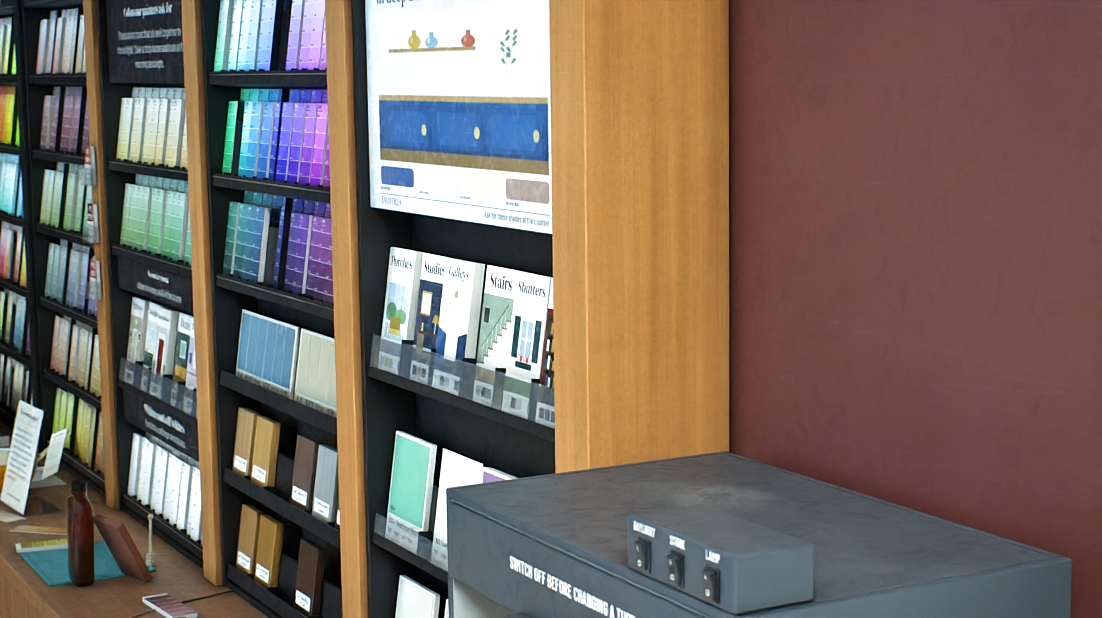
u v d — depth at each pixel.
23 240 5.301
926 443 2.109
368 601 3.088
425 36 2.768
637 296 2.366
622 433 2.377
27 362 5.244
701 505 1.854
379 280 3.024
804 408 2.311
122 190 4.360
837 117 2.209
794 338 2.319
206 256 3.693
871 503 2.086
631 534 1.816
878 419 2.183
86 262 4.710
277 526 3.586
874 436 2.192
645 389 2.387
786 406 2.345
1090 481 1.886
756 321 2.390
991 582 1.796
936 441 2.093
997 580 1.799
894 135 2.118
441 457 3.006
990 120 1.976
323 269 3.230
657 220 2.368
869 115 2.156
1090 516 1.889
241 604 3.647
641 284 2.367
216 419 3.736
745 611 1.669
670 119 2.362
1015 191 1.951
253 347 3.640
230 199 3.688
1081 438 1.892
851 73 2.179
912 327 2.115
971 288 2.022
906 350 2.128
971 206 2.013
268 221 3.503
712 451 2.448
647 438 2.397
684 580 1.735
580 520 2.026
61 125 4.808
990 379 2.006
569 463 2.402
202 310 3.719
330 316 3.161
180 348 4.089
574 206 2.340
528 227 2.521
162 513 4.208
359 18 2.959
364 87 2.975
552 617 1.968
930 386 2.095
